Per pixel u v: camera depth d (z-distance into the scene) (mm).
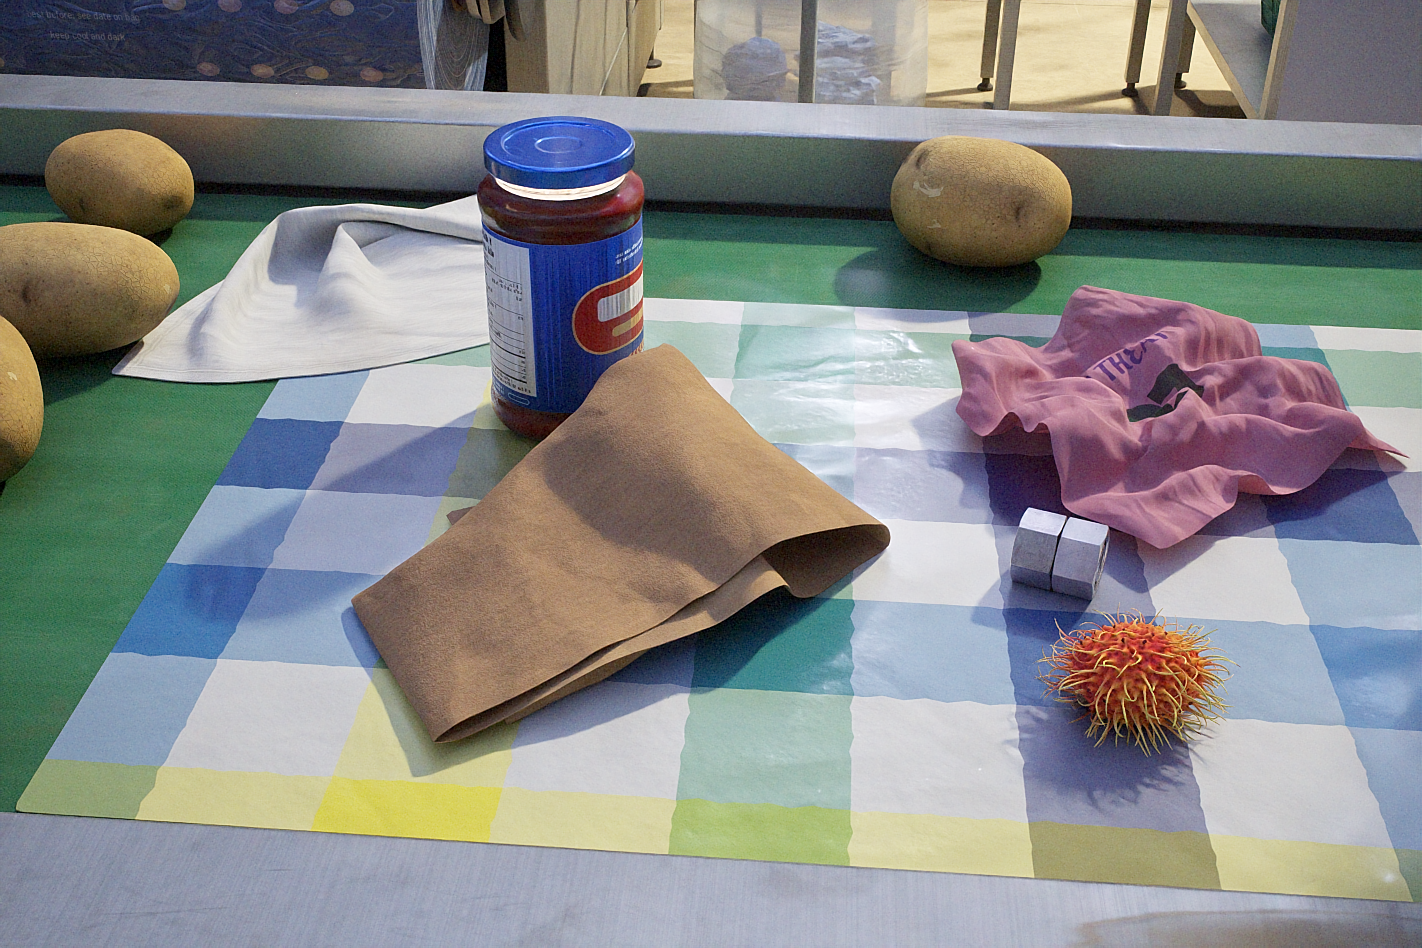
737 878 474
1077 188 987
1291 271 945
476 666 606
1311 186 975
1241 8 3508
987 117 1011
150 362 835
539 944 452
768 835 557
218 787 574
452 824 560
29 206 1005
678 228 987
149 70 1896
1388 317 896
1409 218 981
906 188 921
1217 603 672
